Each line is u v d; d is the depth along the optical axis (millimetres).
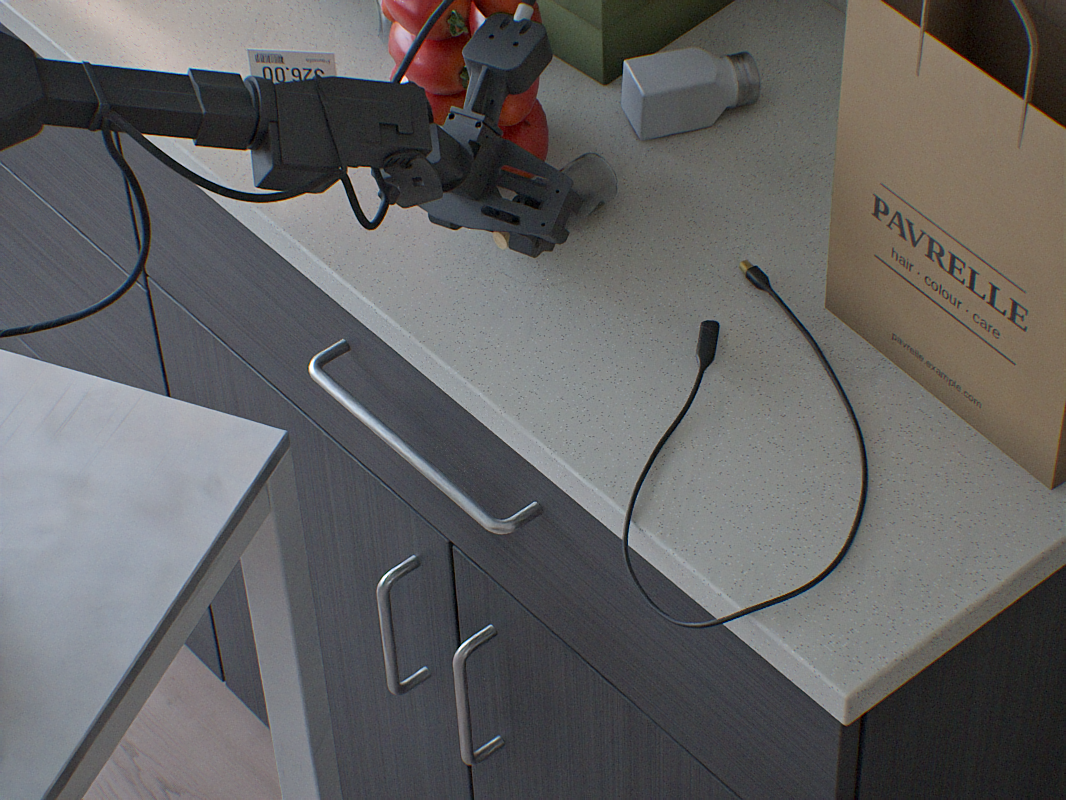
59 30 2067
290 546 1939
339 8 2075
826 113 1963
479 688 2066
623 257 1861
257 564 1946
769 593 1640
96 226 2218
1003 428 1704
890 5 1649
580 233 1881
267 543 1922
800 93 1981
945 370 1728
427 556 2014
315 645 2044
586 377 1778
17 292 2475
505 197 1911
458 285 1847
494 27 1759
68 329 2414
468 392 1782
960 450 1719
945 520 1677
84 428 1886
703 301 1826
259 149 1628
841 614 1626
